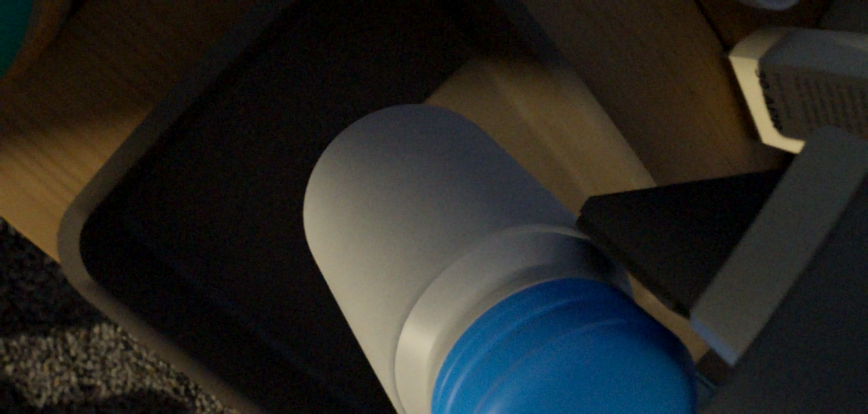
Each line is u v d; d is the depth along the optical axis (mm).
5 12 140
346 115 285
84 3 239
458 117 162
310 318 310
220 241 285
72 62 244
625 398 75
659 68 327
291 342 311
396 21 278
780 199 60
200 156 271
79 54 244
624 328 75
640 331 75
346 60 277
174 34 255
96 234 235
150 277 259
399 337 95
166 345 239
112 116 257
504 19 242
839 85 258
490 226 96
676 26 323
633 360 74
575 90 257
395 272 101
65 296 1090
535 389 71
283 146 280
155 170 265
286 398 282
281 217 290
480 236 94
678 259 74
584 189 331
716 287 63
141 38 251
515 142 313
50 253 265
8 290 1061
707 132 349
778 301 55
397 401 99
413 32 281
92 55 246
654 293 77
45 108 246
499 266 93
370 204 122
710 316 62
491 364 76
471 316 86
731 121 352
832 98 268
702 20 326
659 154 344
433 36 285
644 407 77
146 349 1170
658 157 344
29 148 249
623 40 316
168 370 1198
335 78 278
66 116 250
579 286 85
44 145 251
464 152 128
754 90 326
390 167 129
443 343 87
